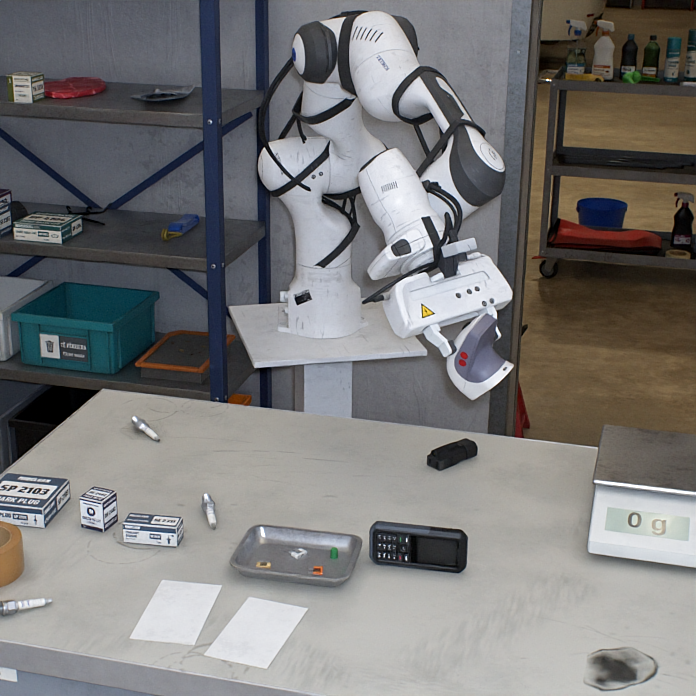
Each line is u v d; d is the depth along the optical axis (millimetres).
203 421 2124
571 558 1712
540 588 1639
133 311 3433
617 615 1581
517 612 1585
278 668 1466
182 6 3380
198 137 3494
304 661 1480
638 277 5985
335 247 2462
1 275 3806
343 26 2062
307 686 1434
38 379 3408
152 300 3548
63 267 3742
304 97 2319
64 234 3275
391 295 1781
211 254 3147
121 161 3578
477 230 3379
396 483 1917
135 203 3611
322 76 2131
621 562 1704
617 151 6073
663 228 6833
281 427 2105
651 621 1569
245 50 3376
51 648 1497
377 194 1841
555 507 1850
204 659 1481
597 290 5788
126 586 1630
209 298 3190
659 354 5018
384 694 1422
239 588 1629
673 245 6020
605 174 5670
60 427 2094
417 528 1656
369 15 2046
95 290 3633
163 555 1705
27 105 3143
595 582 1655
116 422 2116
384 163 1846
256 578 1653
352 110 2313
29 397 3652
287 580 1639
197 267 3173
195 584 1635
